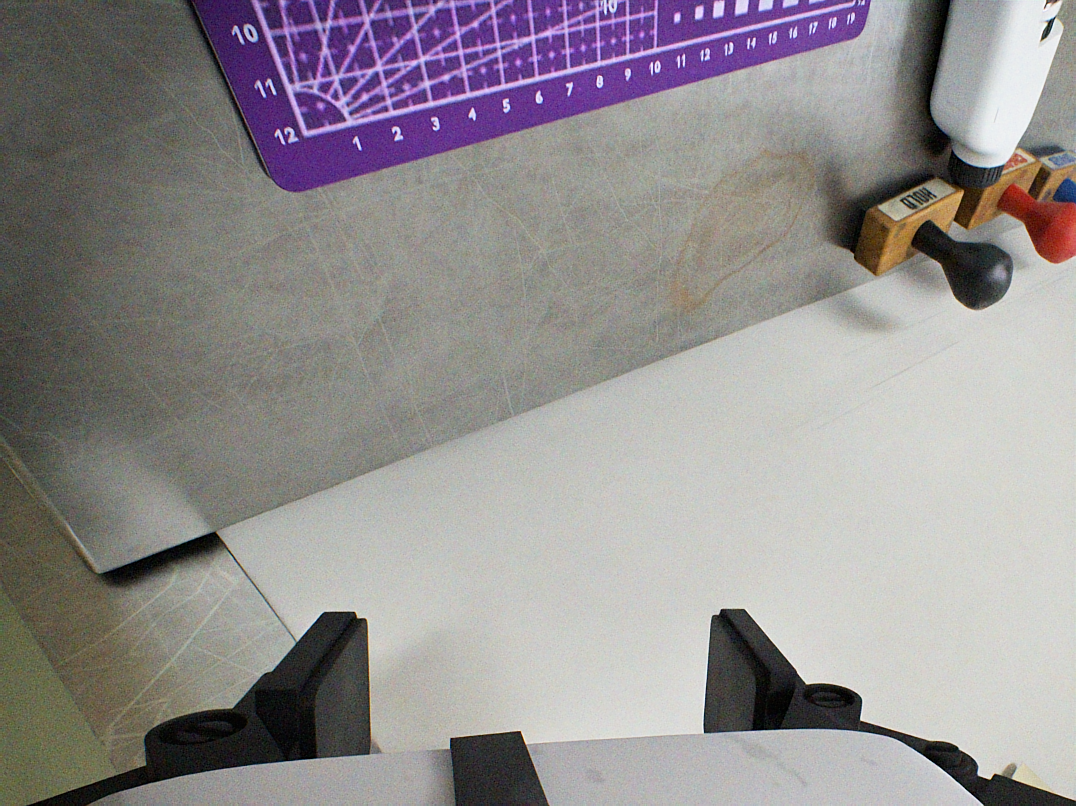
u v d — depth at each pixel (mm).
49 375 163
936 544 318
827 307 410
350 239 191
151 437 188
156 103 145
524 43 185
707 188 275
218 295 177
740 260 322
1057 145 490
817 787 83
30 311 153
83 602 203
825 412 351
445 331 233
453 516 256
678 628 255
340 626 132
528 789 74
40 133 137
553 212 232
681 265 295
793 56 261
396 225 197
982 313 458
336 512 244
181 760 91
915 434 361
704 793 78
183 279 169
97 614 202
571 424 299
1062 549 340
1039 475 370
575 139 219
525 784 75
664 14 208
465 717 215
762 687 133
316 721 110
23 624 351
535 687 227
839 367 378
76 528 190
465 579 243
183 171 156
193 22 141
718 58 233
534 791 74
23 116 134
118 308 164
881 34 286
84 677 192
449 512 257
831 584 287
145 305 167
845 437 344
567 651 238
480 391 262
